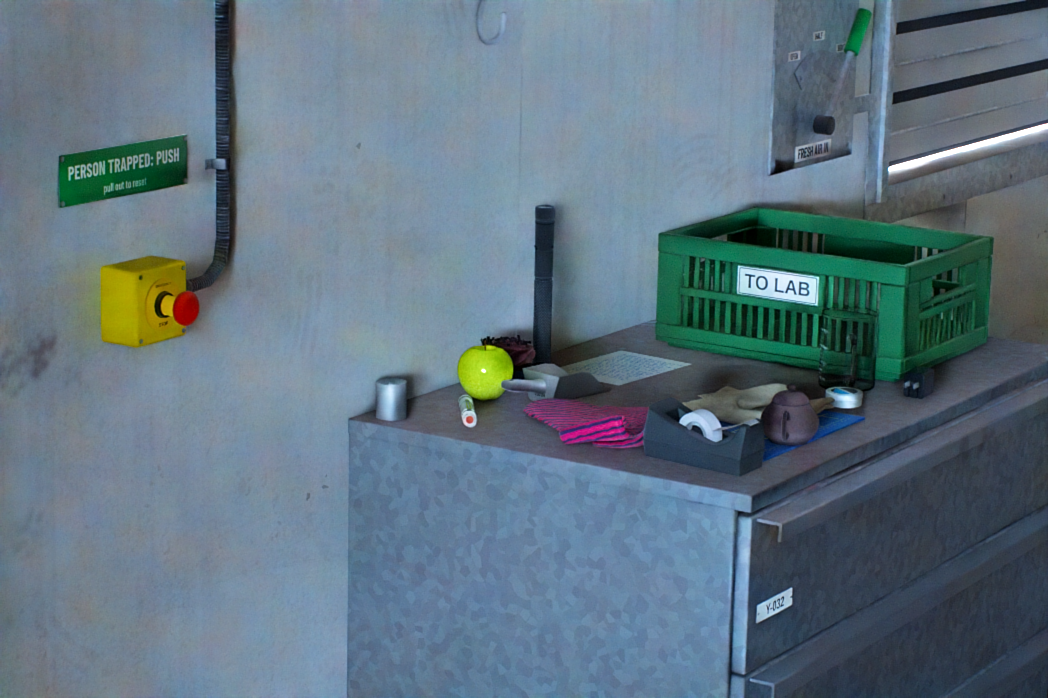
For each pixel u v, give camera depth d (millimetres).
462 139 3667
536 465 3376
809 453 3408
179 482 3261
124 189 3099
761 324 3884
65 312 3048
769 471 3320
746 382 3775
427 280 3644
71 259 3044
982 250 3952
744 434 3273
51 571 3090
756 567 3252
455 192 3671
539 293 3725
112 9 3042
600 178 3985
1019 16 5381
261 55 3277
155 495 3227
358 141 3468
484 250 3751
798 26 4431
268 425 3394
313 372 3457
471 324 3750
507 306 3821
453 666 3508
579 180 3936
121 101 3077
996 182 5219
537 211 3702
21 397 3007
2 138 2924
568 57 3863
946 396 3721
